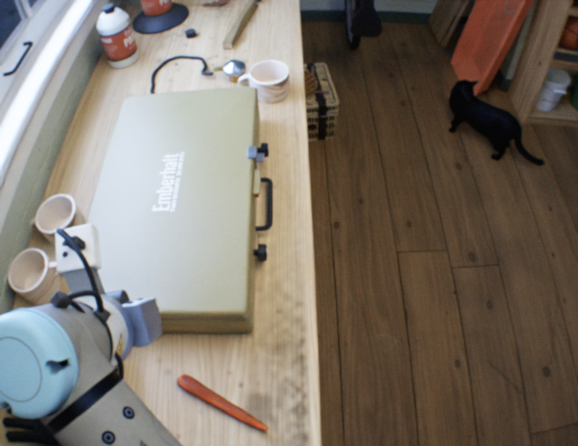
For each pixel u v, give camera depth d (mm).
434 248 1904
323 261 1887
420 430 1486
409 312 1748
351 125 2316
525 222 1963
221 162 871
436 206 2025
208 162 872
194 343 780
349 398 1569
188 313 704
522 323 1691
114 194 837
